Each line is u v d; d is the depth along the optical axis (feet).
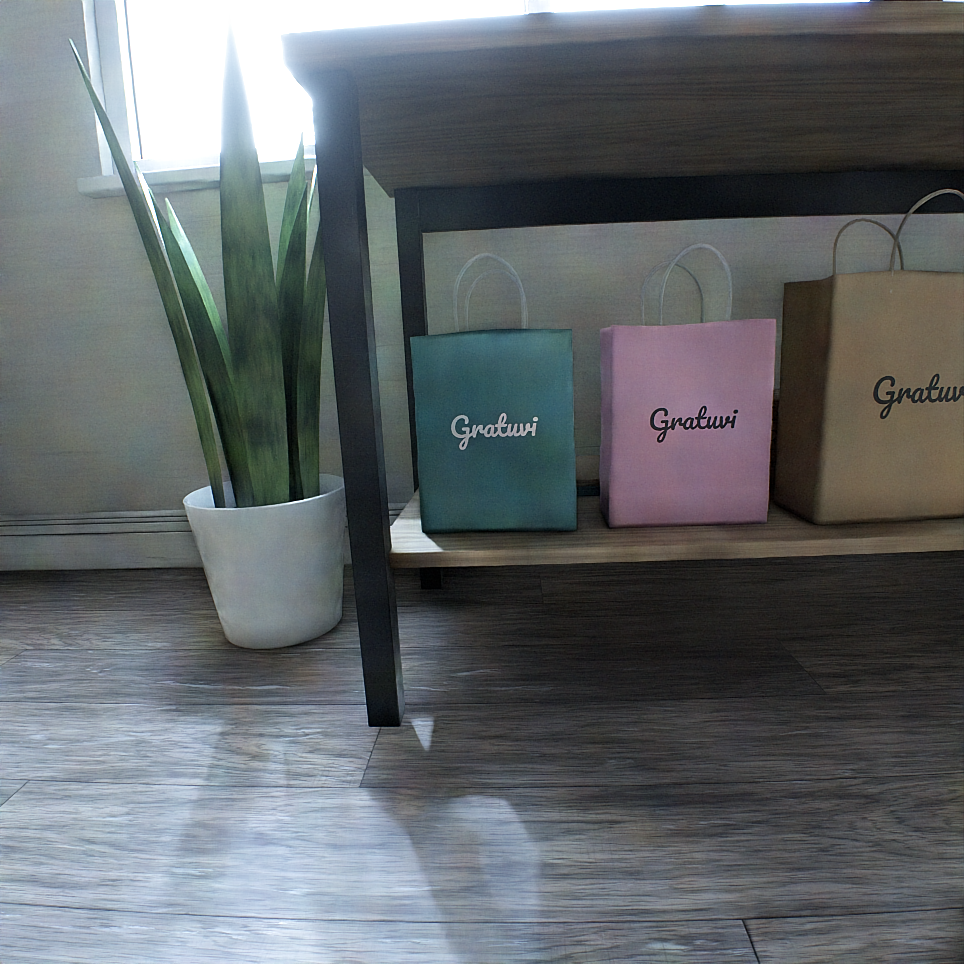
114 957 1.433
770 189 3.256
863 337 2.220
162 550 4.326
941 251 3.715
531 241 3.818
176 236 3.035
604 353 2.591
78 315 4.037
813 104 2.284
